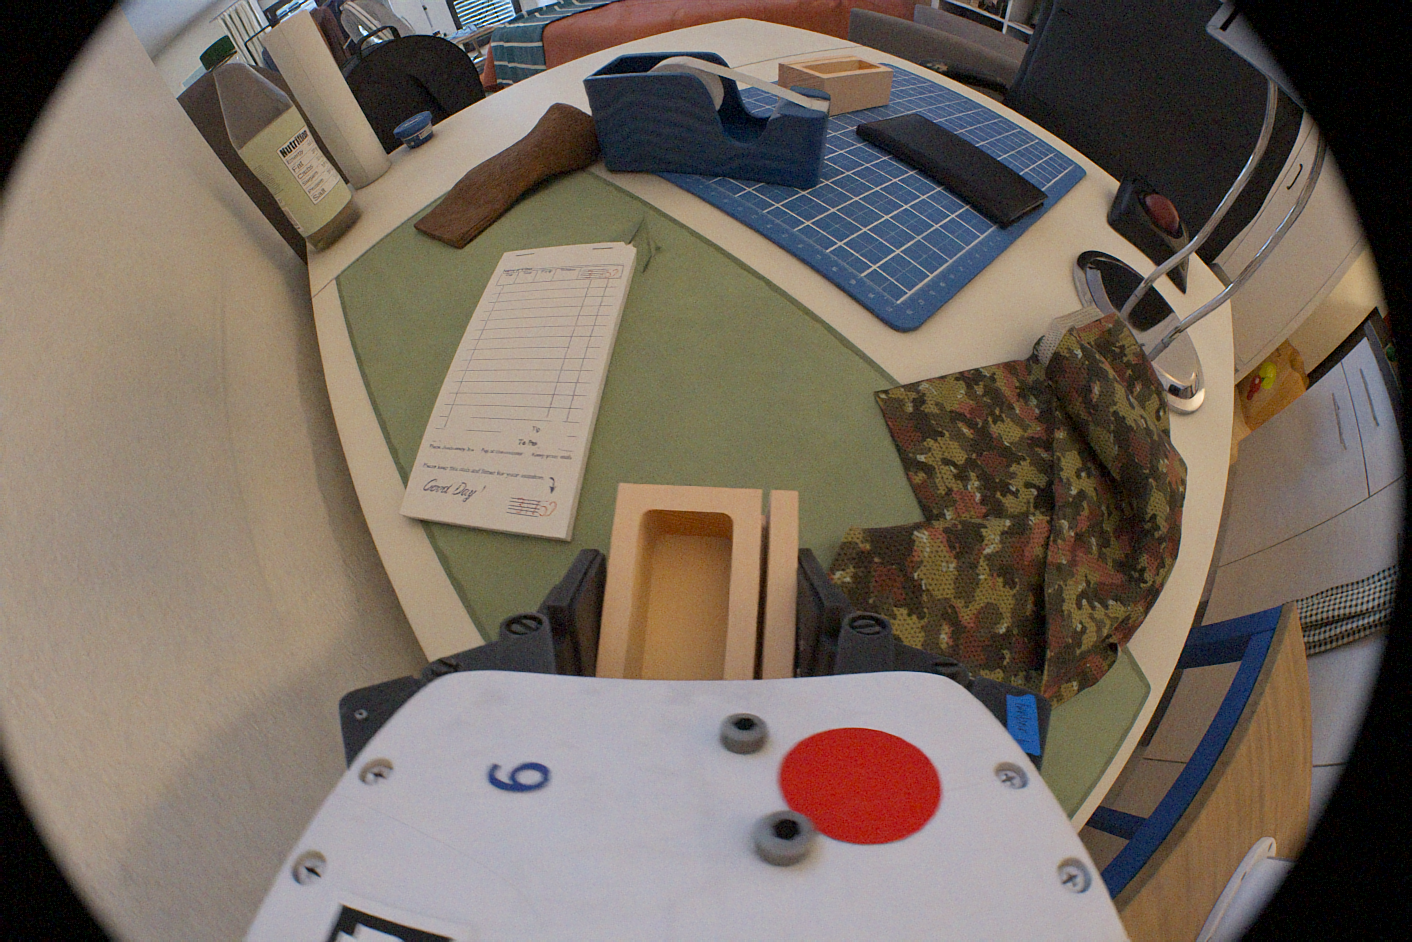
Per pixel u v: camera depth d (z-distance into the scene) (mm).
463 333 233
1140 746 505
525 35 1249
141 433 87
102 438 64
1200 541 133
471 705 58
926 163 241
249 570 127
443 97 543
